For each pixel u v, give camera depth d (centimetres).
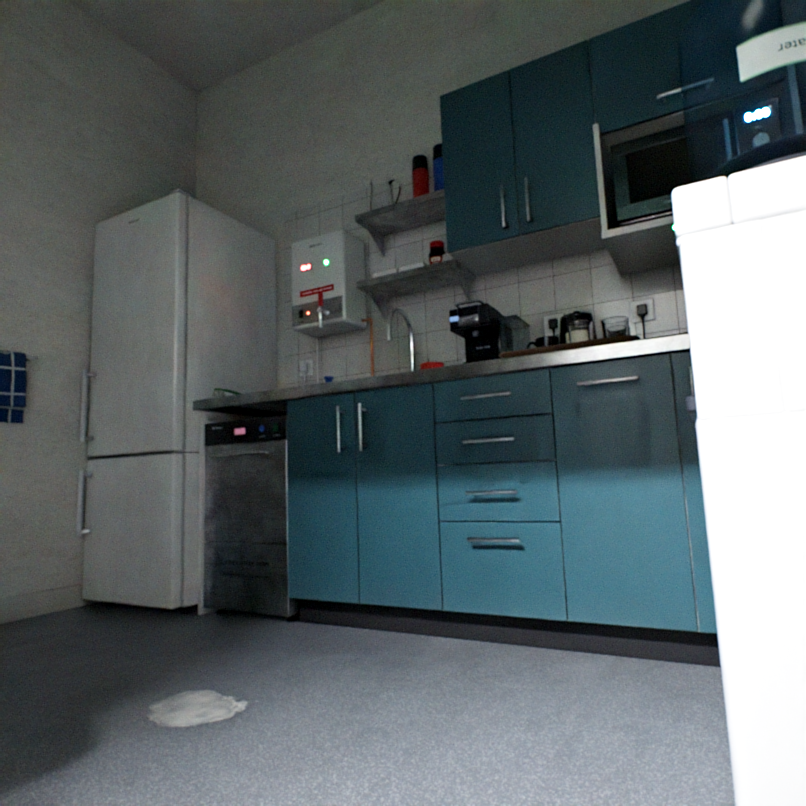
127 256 268.0
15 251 255.9
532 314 241.9
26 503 249.8
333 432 212.7
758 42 89.4
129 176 312.2
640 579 158.3
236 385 275.5
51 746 120.7
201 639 200.3
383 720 127.5
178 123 346.4
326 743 117.4
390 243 279.8
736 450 83.6
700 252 88.5
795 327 81.6
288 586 217.9
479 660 166.4
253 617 230.3
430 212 258.4
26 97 266.8
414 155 279.1
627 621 158.8
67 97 284.7
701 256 88.4
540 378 177.3
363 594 199.8
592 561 164.7
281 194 318.8
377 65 295.4
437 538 188.5
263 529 226.3
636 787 96.9
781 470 80.7
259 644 191.4
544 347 176.4
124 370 260.8
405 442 197.7
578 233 214.5
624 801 92.9
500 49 262.3
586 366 170.9
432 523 189.9
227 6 297.3
